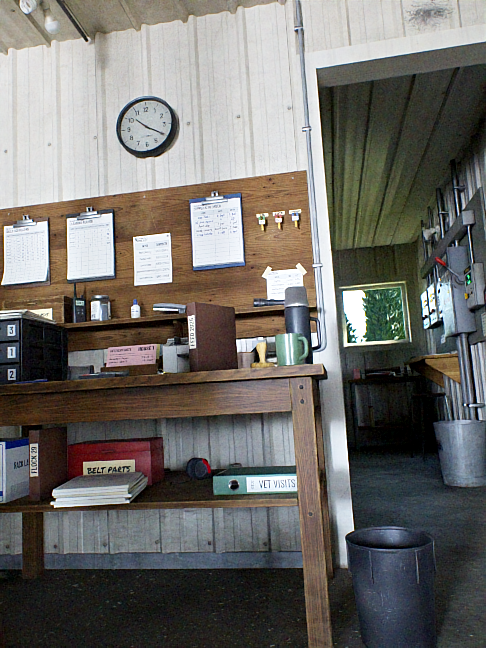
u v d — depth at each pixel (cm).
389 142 384.0
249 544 217.8
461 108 342.7
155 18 248.6
